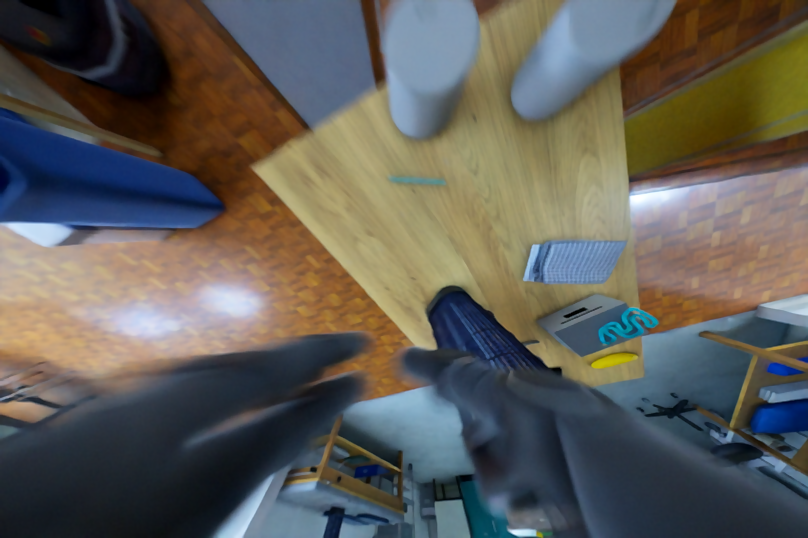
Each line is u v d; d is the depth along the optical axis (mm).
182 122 891
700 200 1008
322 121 705
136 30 683
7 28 592
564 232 412
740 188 976
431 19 198
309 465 2103
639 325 444
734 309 1357
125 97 851
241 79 813
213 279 1327
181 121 889
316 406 63
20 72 682
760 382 1385
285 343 60
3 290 1417
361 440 2578
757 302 1323
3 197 641
